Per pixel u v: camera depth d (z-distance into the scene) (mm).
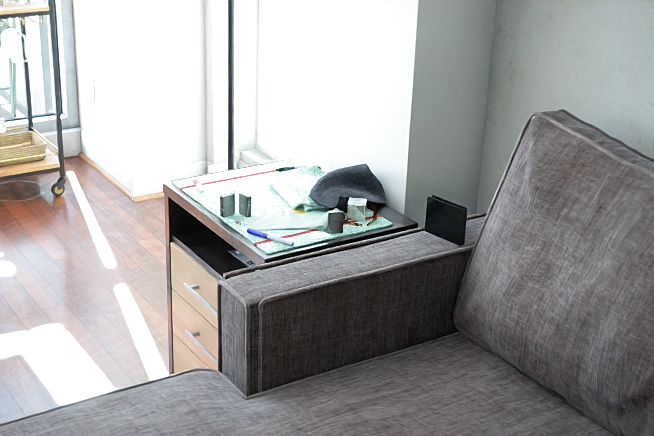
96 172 4785
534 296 2276
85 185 4636
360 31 2815
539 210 2330
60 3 4725
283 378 2330
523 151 2429
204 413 2170
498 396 2251
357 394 2254
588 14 2466
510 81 2731
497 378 2324
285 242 2537
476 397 2247
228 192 2813
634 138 2419
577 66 2526
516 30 2678
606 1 2413
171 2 4290
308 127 4243
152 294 3718
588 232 2225
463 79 2752
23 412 3028
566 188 2306
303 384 2334
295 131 4335
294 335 2304
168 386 2278
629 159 2255
